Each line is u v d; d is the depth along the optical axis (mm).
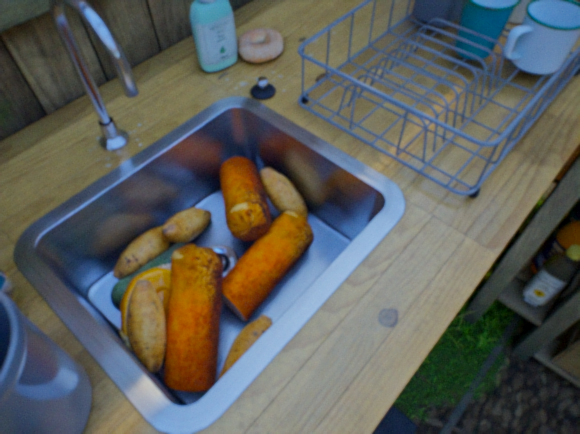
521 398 1285
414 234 560
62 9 496
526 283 1269
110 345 479
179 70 779
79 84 732
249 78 761
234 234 651
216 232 744
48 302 512
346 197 665
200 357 552
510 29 833
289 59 792
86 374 454
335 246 722
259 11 892
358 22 860
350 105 713
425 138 576
